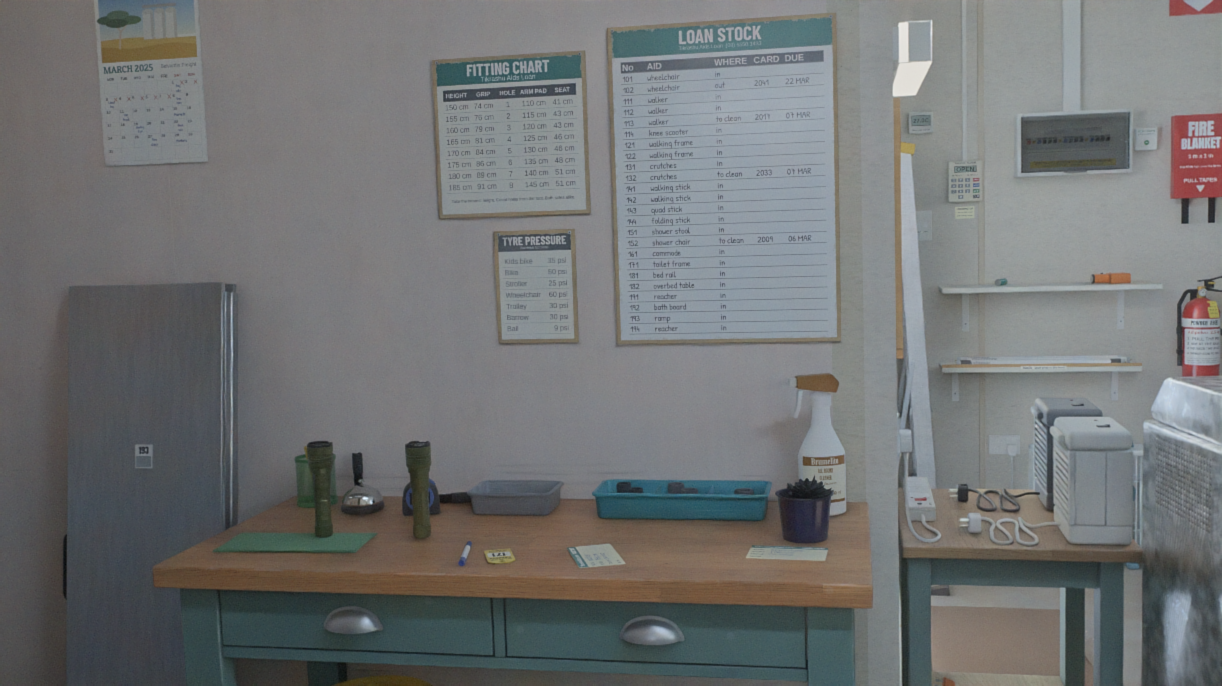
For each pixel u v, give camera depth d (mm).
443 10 2396
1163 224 4453
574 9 2345
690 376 2370
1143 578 2341
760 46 2275
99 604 2515
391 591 1948
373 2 2423
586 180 2365
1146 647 2336
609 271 2381
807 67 2261
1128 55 4420
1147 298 4488
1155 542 2277
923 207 4614
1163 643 2253
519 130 2382
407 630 1986
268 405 2554
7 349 2664
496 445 2462
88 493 2528
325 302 2506
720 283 2333
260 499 2579
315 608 2015
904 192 4141
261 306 2535
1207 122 4346
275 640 2035
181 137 2528
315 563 2013
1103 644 2415
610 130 2354
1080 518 2400
